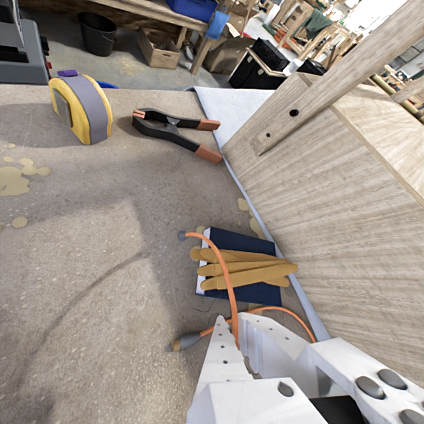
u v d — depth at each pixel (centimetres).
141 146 27.5
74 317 15.5
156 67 192.4
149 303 18.0
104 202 21.2
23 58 70.6
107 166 23.7
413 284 16.2
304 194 22.6
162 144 29.4
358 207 18.4
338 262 20.9
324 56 683.0
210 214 26.1
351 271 20.0
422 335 16.3
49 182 20.0
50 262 16.7
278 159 24.6
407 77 429.1
